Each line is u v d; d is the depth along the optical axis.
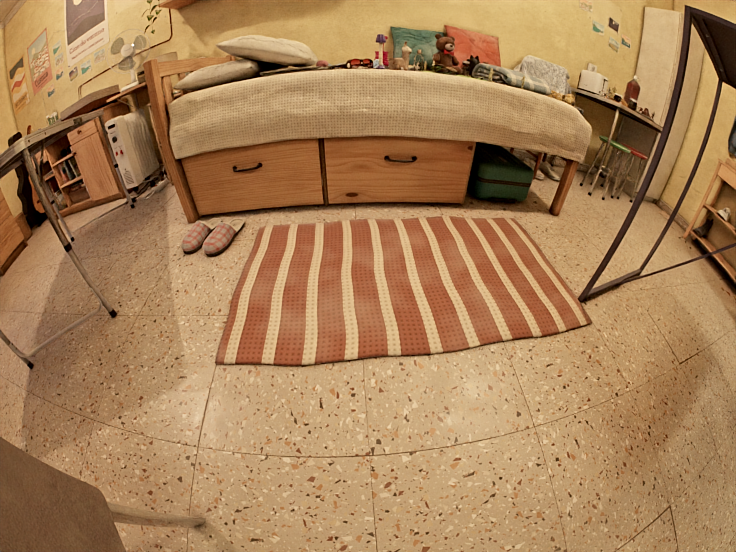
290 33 1.256
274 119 0.880
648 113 1.177
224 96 0.808
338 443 0.520
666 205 1.666
